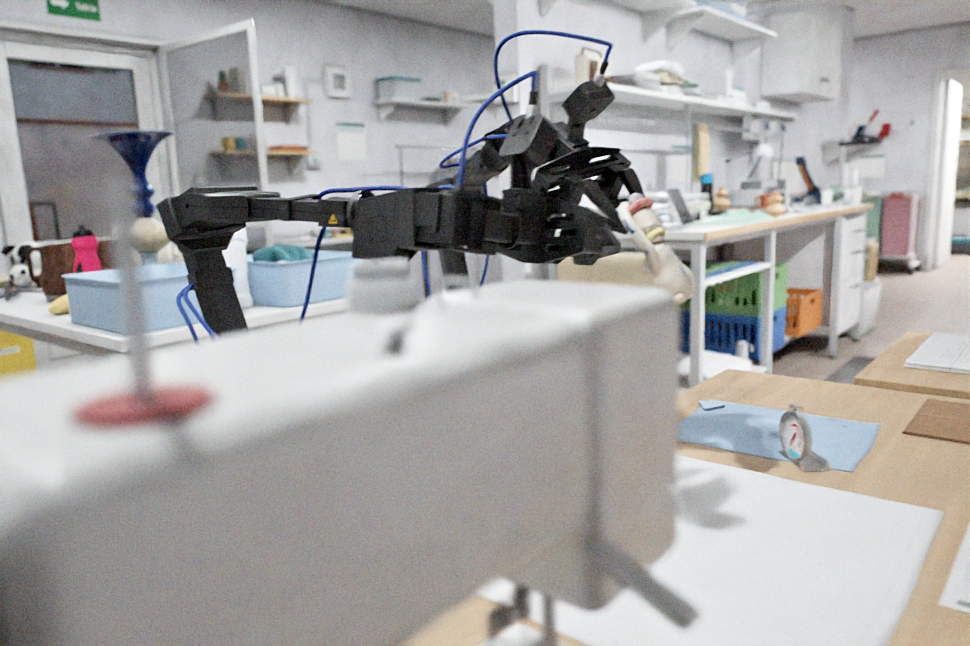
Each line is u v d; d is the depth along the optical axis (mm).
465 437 219
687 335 3811
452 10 6148
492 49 7276
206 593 157
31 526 133
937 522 711
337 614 186
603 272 2915
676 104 3717
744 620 566
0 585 134
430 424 207
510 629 422
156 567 148
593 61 3067
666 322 322
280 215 746
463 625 575
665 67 3434
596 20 3433
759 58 5039
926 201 7927
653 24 3733
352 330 260
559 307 295
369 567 193
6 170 4229
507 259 3214
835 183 6724
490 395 227
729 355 3361
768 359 3453
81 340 1708
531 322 263
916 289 6830
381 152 6274
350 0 5702
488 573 234
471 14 6315
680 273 809
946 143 7944
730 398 1143
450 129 6908
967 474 823
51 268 2184
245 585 164
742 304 3600
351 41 5930
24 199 4312
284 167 5545
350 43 5924
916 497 770
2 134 4199
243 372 204
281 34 5430
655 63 3466
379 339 242
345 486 184
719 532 709
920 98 7823
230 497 159
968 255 9375
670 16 3669
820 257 4372
